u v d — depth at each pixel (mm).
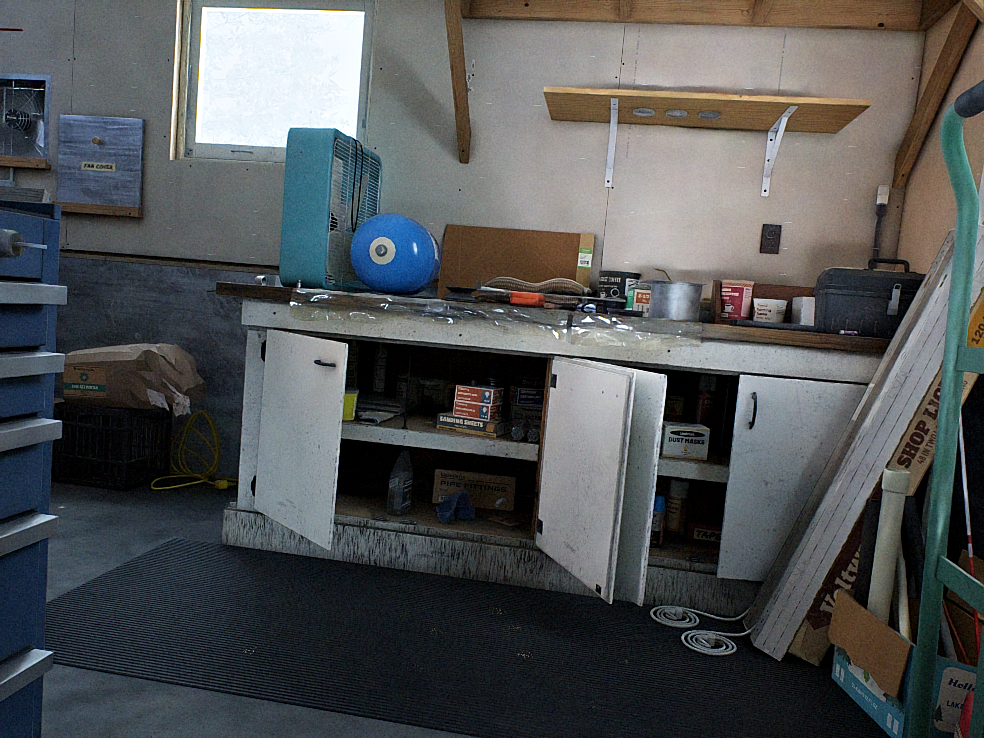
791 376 2285
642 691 1829
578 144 3171
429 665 1869
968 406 2232
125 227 3520
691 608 2379
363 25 3339
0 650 846
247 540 2600
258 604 2139
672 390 2970
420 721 1617
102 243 3544
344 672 1798
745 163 3072
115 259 3504
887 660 1720
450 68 2917
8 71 3556
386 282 2682
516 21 3174
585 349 2374
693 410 3095
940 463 1032
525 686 1808
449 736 1577
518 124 3203
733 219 3095
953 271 1017
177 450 3527
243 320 2547
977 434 2163
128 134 3459
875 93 2978
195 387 3263
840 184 3022
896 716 1699
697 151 3098
